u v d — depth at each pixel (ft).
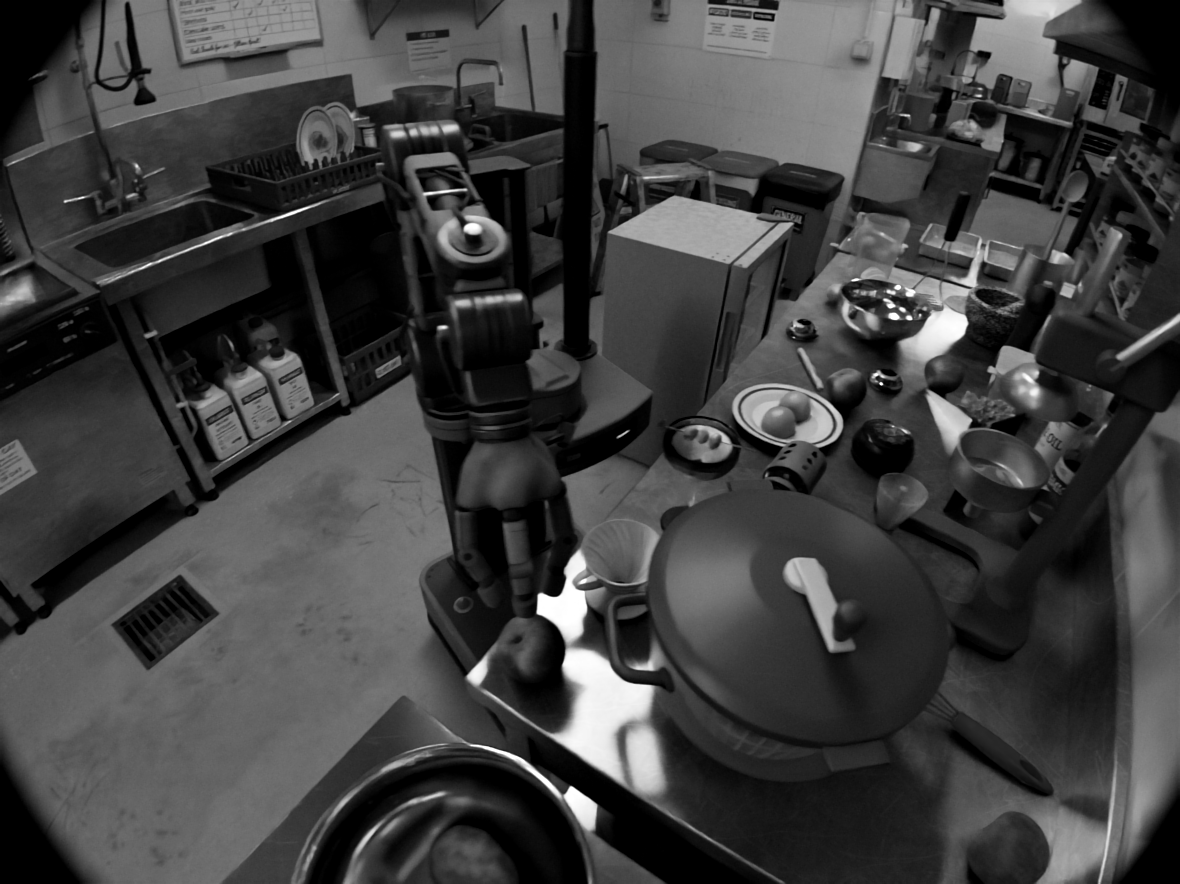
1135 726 1.631
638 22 11.037
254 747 4.533
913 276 5.155
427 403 2.839
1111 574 2.152
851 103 9.855
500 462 1.783
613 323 6.414
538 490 1.802
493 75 10.741
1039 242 15.241
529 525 4.930
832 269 5.161
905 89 10.276
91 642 5.115
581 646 2.231
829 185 9.790
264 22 6.919
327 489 6.878
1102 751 1.656
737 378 3.716
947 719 1.959
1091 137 17.004
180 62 6.290
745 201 10.574
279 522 6.447
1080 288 4.421
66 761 4.205
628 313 6.238
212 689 4.889
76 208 5.951
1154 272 2.285
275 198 6.164
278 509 6.597
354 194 6.608
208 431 6.316
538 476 1.791
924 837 1.712
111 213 6.322
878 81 9.483
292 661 5.164
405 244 2.474
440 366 2.656
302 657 5.203
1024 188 20.020
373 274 10.260
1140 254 2.769
